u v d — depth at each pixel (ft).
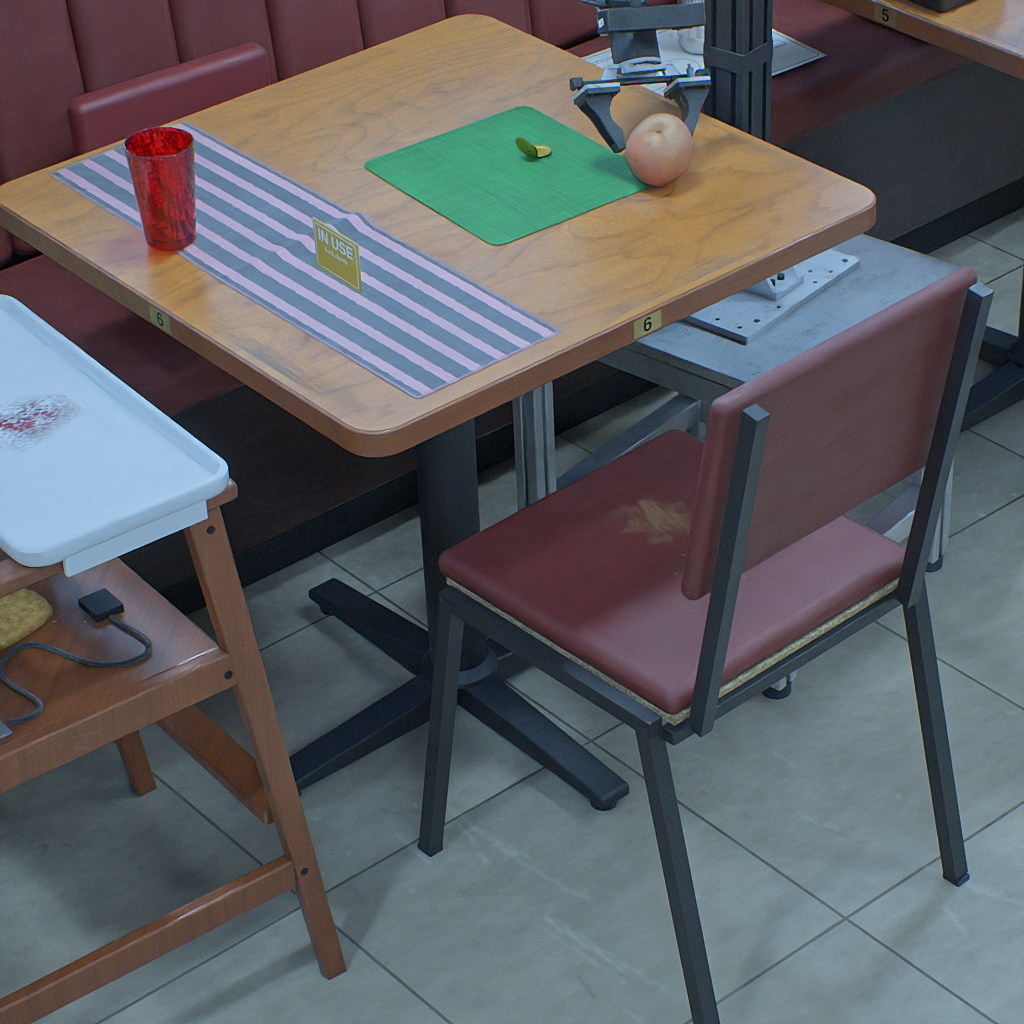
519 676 12.009
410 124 11.023
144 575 11.981
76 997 9.673
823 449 9.153
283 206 10.466
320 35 12.950
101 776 11.548
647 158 10.335
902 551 10.099
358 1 13.099
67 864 11.091
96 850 11.155
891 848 10.976
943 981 10.342
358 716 11.568
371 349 9.547
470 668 11.647
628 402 13.876
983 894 10.733
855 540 10.158
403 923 10.719
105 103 11.919
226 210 10.457
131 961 9.764
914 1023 10.166
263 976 10.504
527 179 10.572
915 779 11.326
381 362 9.471
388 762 11.549
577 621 9.803
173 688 9.311
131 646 9.483
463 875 10.938
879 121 14.015
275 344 9.606
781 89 13.406
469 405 9.299
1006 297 14.608
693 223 10.233
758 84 11.148
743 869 10.904
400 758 11.568
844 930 10.591
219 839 11.180
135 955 9.763
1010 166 14.915
